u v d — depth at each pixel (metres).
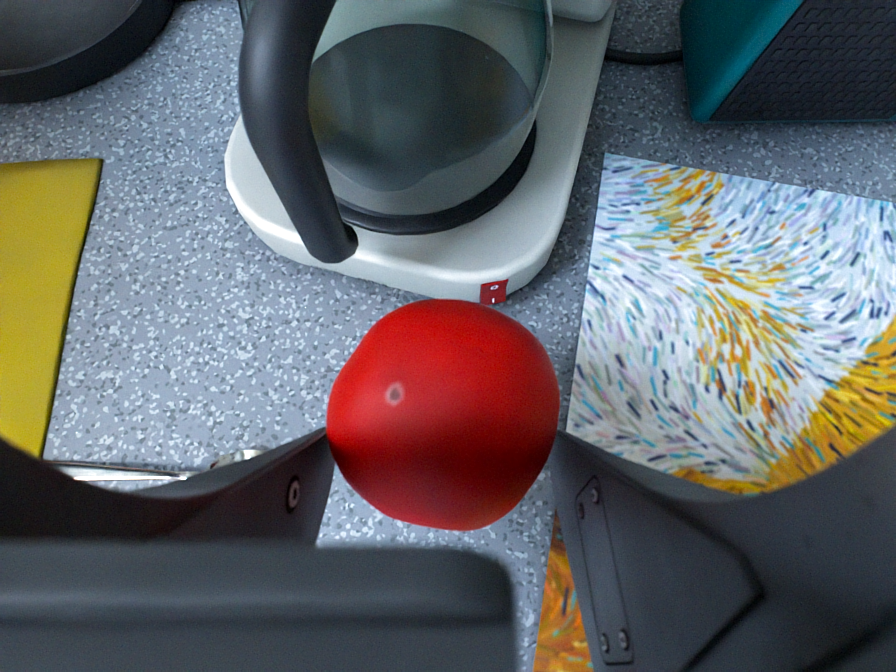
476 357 0.115
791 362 0.274
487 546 0.248
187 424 0.264
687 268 0.290
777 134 0.321
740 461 0.258
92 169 0.306
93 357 0.274
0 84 0.305
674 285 0.287
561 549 0.245
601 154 0.315
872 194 0.309
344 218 0.252
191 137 0.315
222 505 0.079
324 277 0.289
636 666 0.090
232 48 0.336
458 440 0.112
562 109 0.275
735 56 0.264
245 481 0.089
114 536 0.056
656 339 0.277
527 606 0.240
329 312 0.283
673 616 0.076
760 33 0.246
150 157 0.311
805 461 0.259
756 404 0.267
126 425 0.263
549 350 0.278
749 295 0.285
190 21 0.343
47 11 0.323
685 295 0.285
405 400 0.114
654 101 0.327
